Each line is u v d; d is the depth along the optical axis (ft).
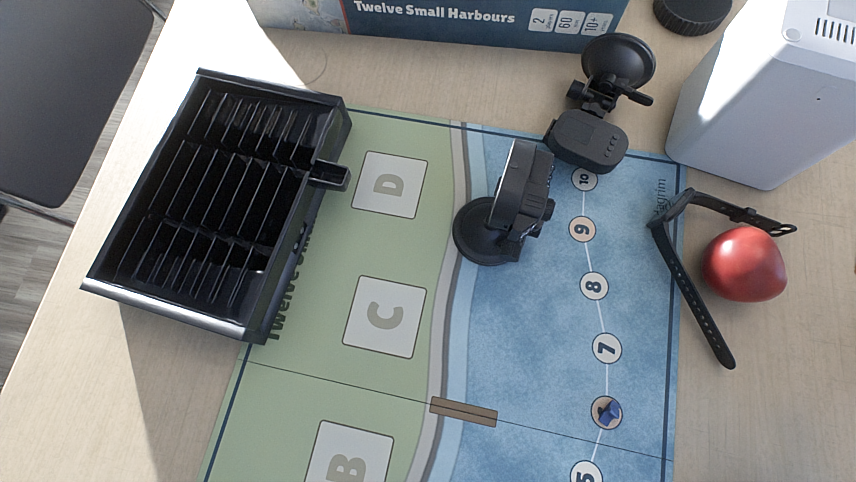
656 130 1.473
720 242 1.193
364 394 1.248
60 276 1.407
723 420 1.193
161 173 1.381
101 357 1.321
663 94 1.514
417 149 1.482
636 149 1.454
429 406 1.230
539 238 1.367
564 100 1.524
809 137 1.135
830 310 1.269
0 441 1.260
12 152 1.853
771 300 1.285
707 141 1.288
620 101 1.513
